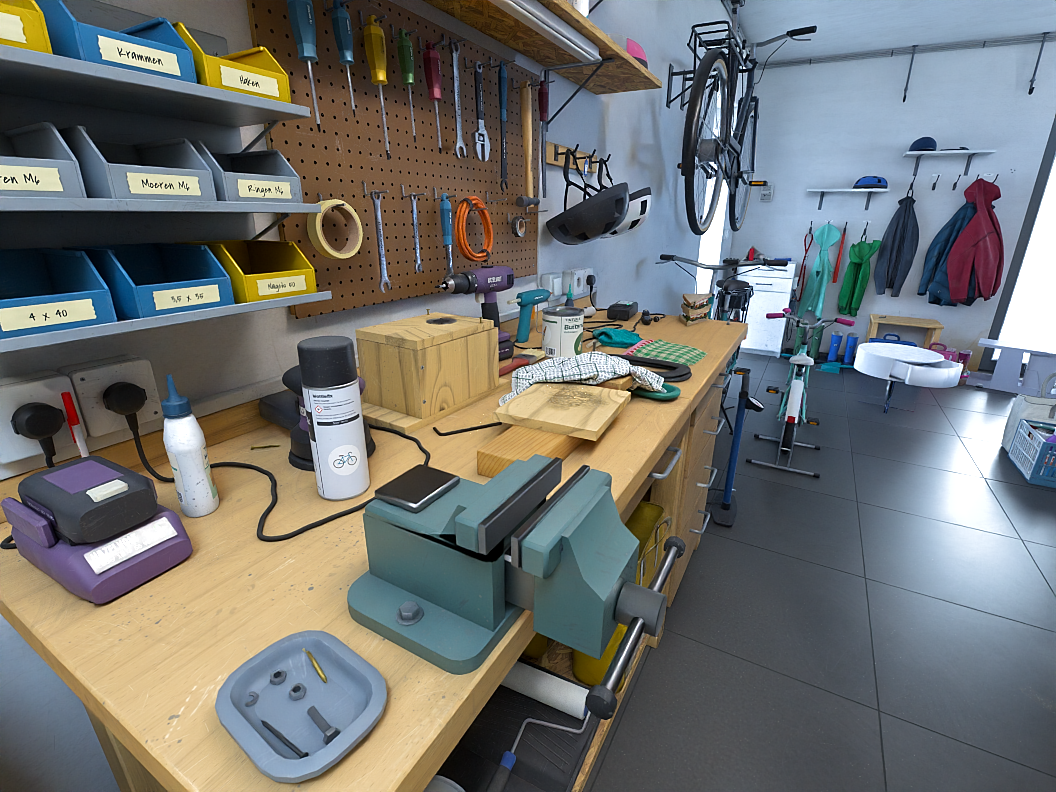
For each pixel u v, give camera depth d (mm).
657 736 1249
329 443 596
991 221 3907
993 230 3890
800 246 4684
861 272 4417
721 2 3067
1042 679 1404
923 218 4179
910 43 3826
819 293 4623
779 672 1431
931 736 1248
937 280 4071
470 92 1143
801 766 1179
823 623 1608
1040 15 3217
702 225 2180
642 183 2351
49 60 424
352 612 437
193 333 734
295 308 849
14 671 611
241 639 417
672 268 3108
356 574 497
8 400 532
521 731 1031
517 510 395
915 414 3383
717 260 4534
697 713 1309
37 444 560
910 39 3742
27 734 633
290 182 648
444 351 855
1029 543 2016
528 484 412
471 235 1239
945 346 4054
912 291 4360
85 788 703
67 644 407
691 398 1002
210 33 682
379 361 857
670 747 1223
